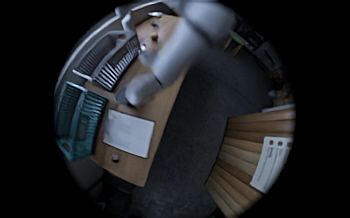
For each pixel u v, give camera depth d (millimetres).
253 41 1459
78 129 200
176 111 1236
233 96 1449
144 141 371
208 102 1333
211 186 935
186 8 64
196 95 1319
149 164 359
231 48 1821
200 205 1013
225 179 784
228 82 1487
